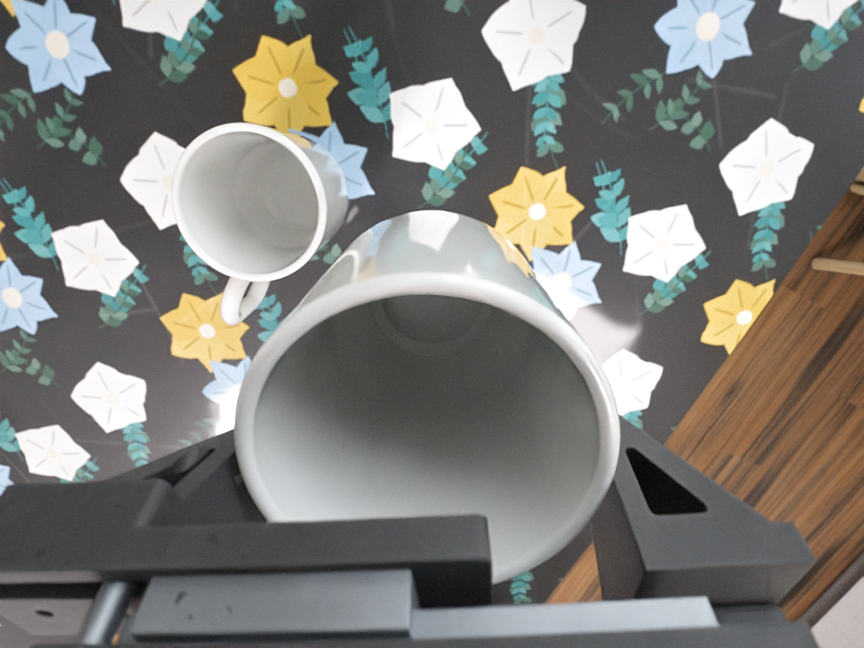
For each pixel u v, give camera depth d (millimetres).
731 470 1363
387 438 166
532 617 67
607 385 93
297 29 325
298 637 65
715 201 368
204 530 73
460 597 75
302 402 136
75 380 416
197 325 399
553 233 375
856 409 1298
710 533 91
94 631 67
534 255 381
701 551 89
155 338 403
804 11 323
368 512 133
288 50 329
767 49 331
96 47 326
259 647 60
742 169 360
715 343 410
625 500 99
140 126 345
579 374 104
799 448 1340
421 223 136
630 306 397
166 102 339
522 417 155
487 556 67
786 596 1544
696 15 324
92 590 77
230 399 423
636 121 347
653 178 361
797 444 1335
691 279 389
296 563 68
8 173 354
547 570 498
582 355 90
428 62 333
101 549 72
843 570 1508
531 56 332
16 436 435
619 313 399
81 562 71
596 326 403
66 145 348
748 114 346
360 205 366
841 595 1492
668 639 57
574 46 330
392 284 86
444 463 158
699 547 89
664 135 351
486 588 73
